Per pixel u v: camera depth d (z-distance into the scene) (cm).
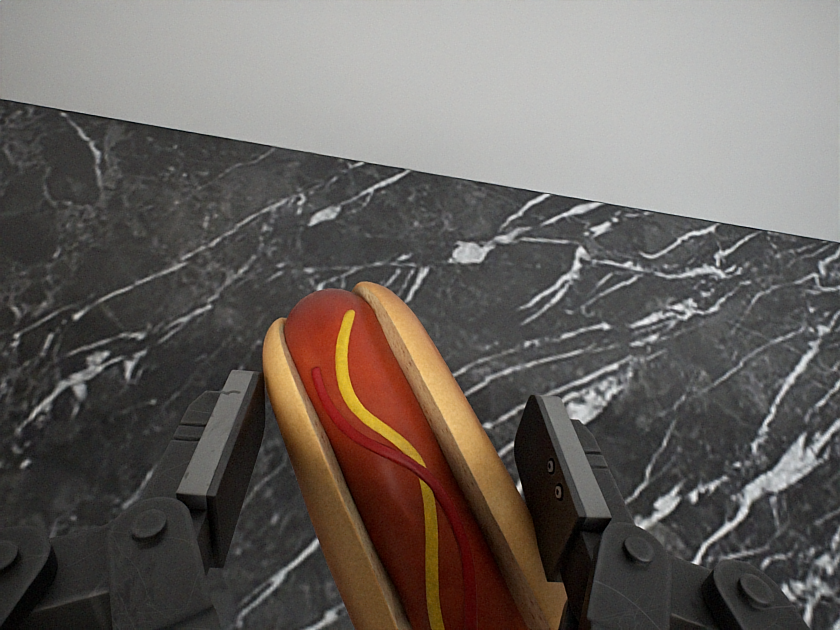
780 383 39.1
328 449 11.4
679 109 32.3
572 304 39.7
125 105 39.7
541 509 11.1
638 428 36.9
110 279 37.1
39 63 36.6
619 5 26.3
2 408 33.6
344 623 31.3
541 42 29.0
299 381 11.7
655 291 40.8
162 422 34.2
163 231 38.7
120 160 40.4
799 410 38.5
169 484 9.1
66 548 7.9
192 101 38.1
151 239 38.4
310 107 36.9
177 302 37.0
